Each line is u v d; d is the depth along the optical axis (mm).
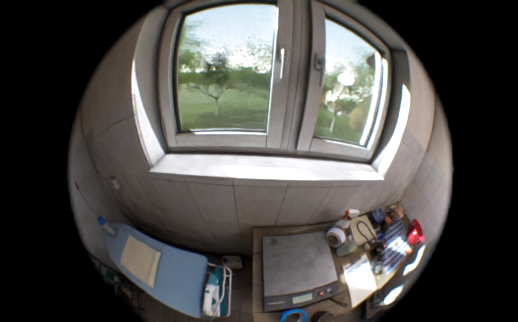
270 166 445
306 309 222
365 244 430
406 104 192
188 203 503
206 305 185
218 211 533
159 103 349
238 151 515
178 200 493
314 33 195
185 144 459
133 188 462
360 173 452
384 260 293
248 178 385
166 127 402
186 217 591
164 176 402
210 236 746
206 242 849
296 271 372
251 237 727
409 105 175
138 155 333
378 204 631
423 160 346
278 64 294
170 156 462
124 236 330
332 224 614
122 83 135
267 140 465
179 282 289
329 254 422
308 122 419
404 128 255
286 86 341
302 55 279
